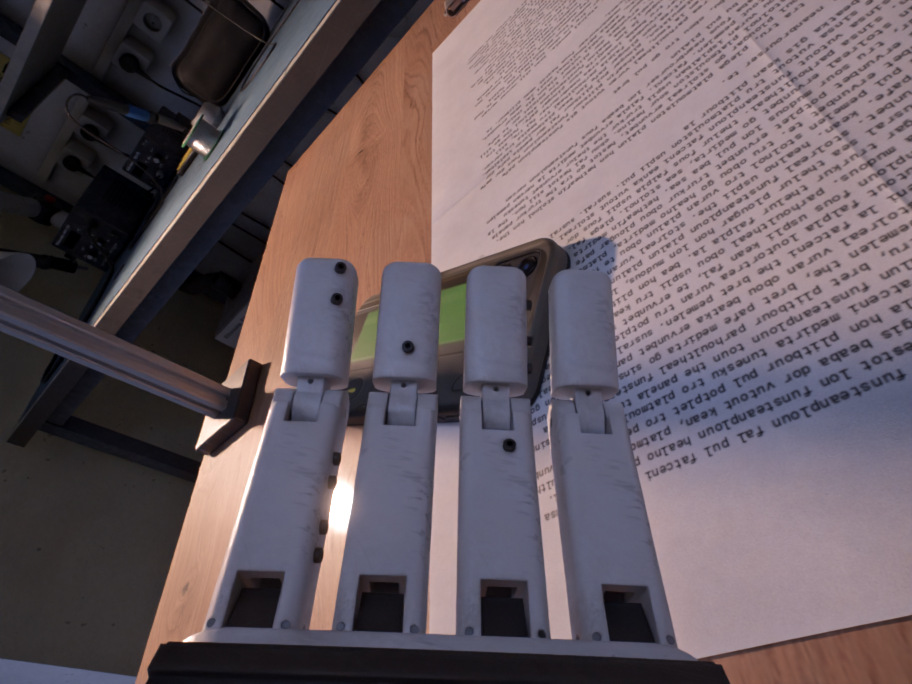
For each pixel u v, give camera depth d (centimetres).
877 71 17.6
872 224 15.5
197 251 98.9
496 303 12.9
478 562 9.7
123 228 141.9
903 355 13.5
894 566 11.8
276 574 9.6
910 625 11.3
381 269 38.3
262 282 59.0
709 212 19.8
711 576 14.2
